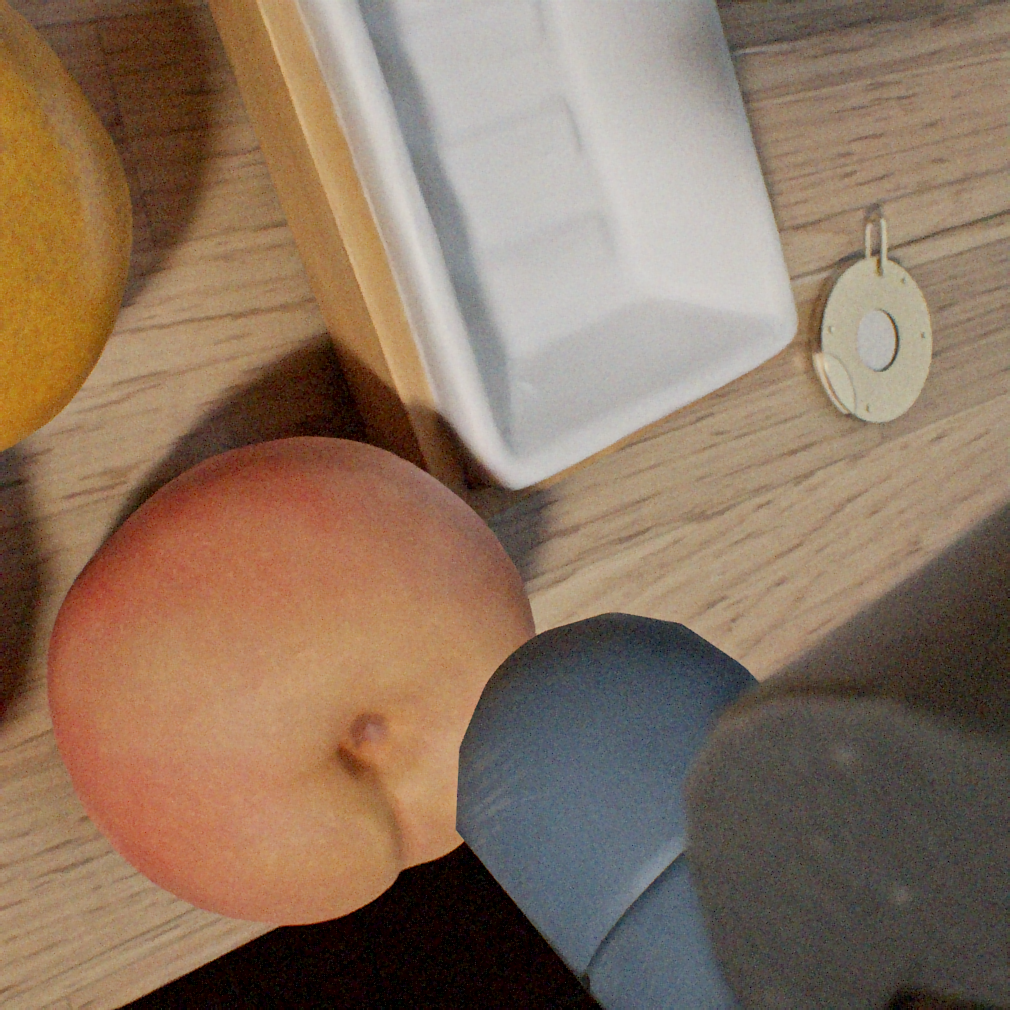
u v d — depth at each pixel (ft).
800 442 1.300
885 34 1.357
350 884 0.798
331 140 0.899
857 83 1.336
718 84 1.023
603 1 1.034
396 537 0.789
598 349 1.038
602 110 1.062
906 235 1.392
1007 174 1.479
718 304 1.074
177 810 0.776
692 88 1.030
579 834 0.256
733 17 1.263
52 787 0.930
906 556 1.379
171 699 0.760
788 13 1.301
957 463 1.419
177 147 0.972
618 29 1.037
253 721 0.756
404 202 0.879
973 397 1.432
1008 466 1.463
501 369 1.018
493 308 1.017
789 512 1.293
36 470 0.922
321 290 0.998
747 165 1.037
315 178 0.905
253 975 4.330
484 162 1.008
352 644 0.759
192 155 0.978
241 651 0.757
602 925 0.255
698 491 1.233
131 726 0.770
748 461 1.265
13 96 0.663
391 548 0.783
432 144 0.992
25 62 0.684
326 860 0.783
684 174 1.054
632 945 0.250
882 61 1.355
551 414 0.973
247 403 1.002
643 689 0.262
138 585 0.792
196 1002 4.230
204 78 0.983
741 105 1.031
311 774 0.777
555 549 1.150
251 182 1.002
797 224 1.298
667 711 0.260
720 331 1.054
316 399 1.032
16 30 0.699
